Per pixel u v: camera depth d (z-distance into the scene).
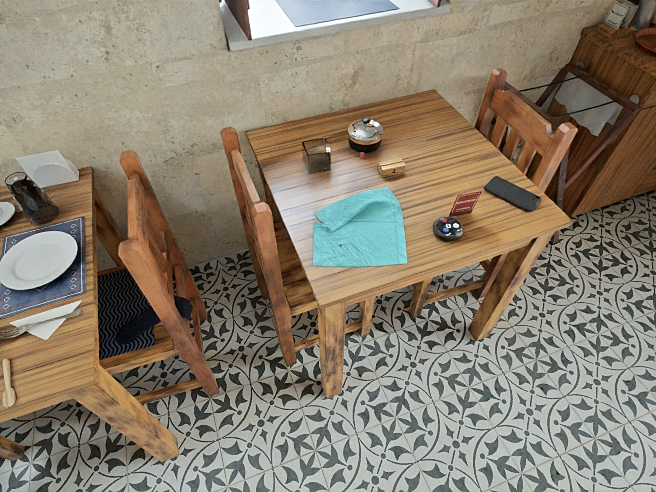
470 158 1.402
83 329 1.003
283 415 1.596
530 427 1.556
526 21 1.639
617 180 2.009
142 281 1.031
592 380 1.668
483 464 1.477
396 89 1.653
